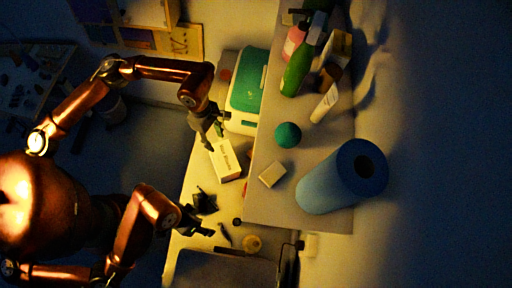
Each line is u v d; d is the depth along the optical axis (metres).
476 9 0.260
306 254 0.769
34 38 1.328
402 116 0.475
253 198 0.579
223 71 1.233
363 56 0.715
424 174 0.377
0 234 0.447
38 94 1.190
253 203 0.575
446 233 0.291
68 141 1.845
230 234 0.983
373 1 0.670
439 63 0.368
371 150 0.414
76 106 0.672
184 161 1.966
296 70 0.600
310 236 0.795
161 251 1.661
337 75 0.644
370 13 0.689
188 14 1.168
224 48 1.382
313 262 0.781
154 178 1.870
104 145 1.898
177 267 0.750
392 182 0.470
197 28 1.232
